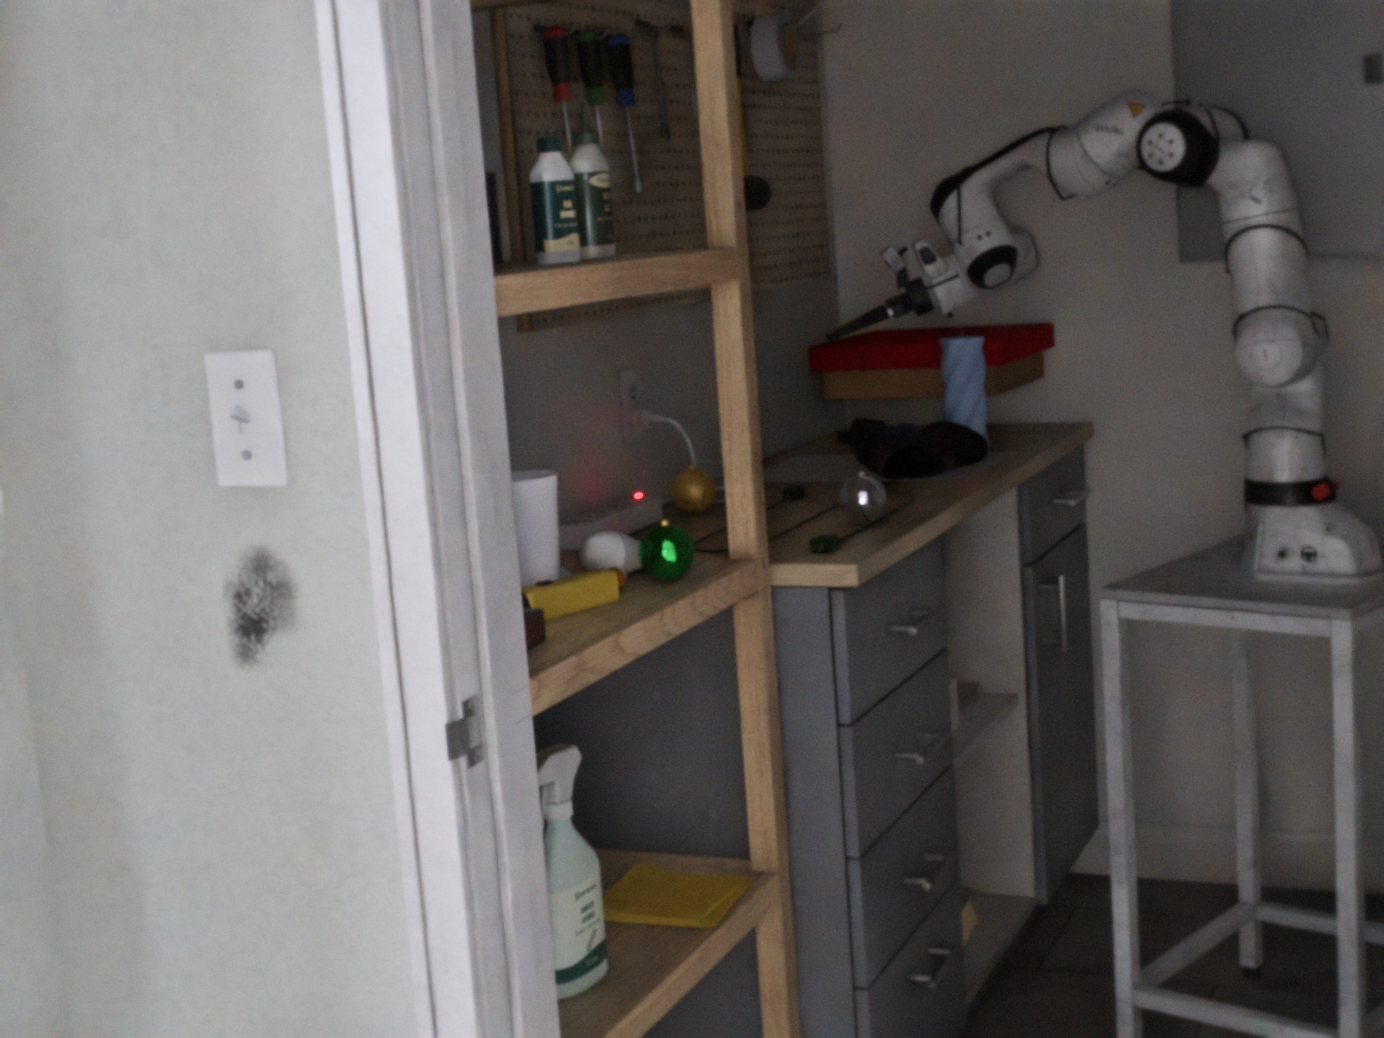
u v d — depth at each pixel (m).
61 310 1.700
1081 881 3.798
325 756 1.670
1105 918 3.599
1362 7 3.285
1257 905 3.252
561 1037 1.994
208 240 1.625
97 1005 1.827
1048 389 3.715
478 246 1.638
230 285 1.624
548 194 2.073
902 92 3.727
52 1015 1.823
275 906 1.721
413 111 1.544
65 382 1.712
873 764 2.532
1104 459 3.696
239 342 1.631
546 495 2.177
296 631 1.659
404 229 1.541
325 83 1.534
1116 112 2.897
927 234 3.756
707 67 2.292
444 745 1.605
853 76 3.760
